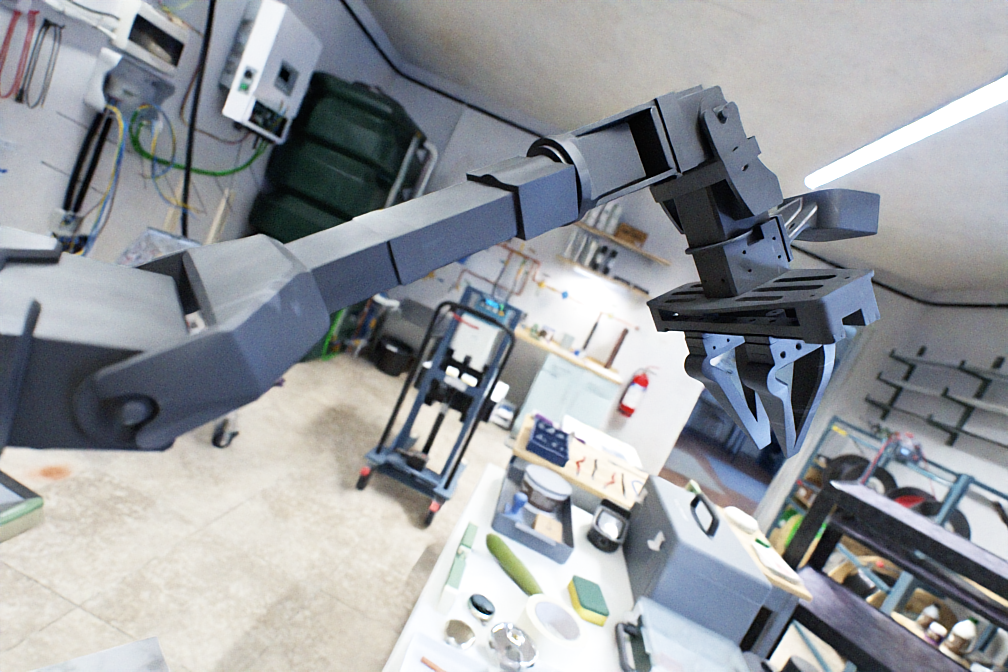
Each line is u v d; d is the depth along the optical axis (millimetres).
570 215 246
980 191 2472
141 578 1437
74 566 1381
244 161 3305
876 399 4241
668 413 4530
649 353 4512
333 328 3614
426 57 4241
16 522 1400
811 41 1994
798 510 3560
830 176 2883
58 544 1423
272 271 175
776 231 310
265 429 2522
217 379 153
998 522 2809
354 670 1458
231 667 1308
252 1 2775
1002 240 2843
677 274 4428
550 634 769
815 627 1525
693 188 297
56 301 152
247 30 2803
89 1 2075
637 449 4591
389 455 2460
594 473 1514
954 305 3842
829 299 246
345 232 216
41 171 2193
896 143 2286
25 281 156
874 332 4251
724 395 343
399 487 2563
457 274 4691
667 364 4498
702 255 315
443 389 2624
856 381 4299
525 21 2878
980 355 3438
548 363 4108
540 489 1219
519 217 232
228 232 3465
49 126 2144
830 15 1822
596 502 1432
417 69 4597
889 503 1780
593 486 1428
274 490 2088
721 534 1108
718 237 299
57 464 1702
